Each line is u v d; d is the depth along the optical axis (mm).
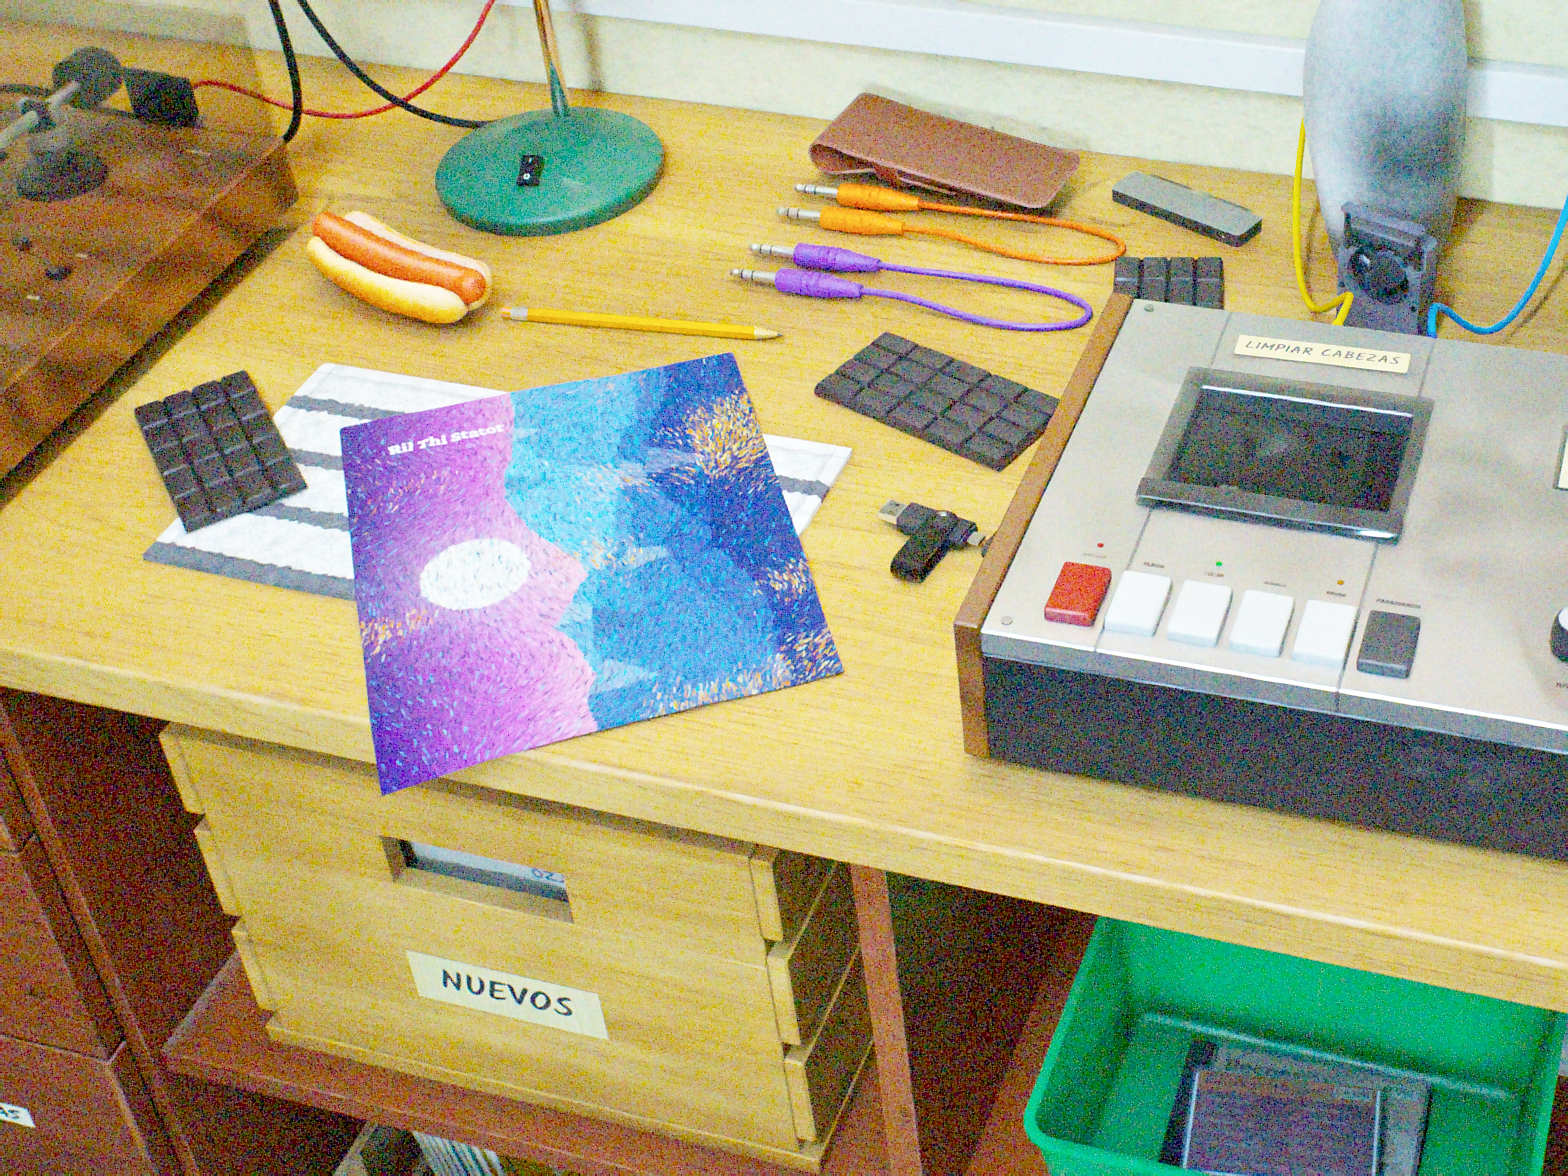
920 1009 1197
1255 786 1009
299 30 1626
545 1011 1320
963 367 1289
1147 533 1048
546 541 1185
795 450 1240
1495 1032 1343
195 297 1386
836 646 1121
